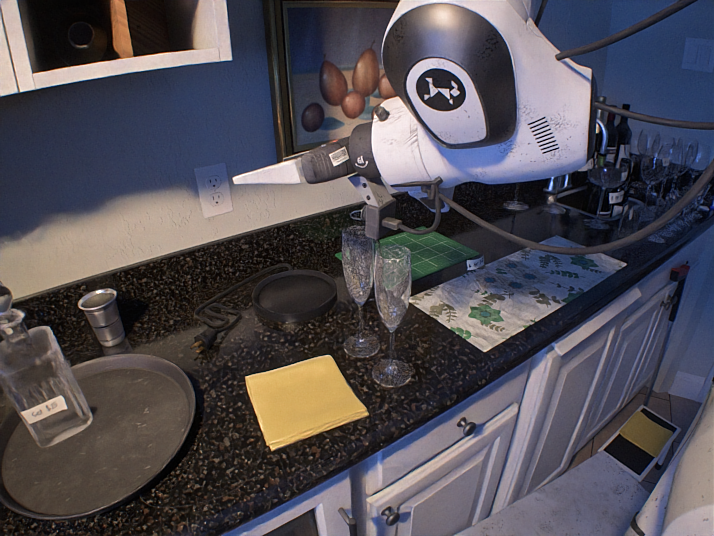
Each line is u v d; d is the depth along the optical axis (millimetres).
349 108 998
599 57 1515
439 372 697
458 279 959
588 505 482
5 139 659
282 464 551
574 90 259
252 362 739
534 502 496
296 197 1043
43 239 761
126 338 809
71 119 711
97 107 729
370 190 426
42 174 718
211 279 979
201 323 848
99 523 464
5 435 565
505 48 232
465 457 842
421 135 334
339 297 916
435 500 855
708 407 194
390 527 791
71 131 719
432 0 229
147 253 892
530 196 1436
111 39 557
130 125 775
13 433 580
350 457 567
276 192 1008
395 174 368
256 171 451
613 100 1583
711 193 1345
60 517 443
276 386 671
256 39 840
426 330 800
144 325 847
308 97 932
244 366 730
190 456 562
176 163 854
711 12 1159
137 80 750
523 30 239
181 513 484
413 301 888
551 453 1147
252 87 877
